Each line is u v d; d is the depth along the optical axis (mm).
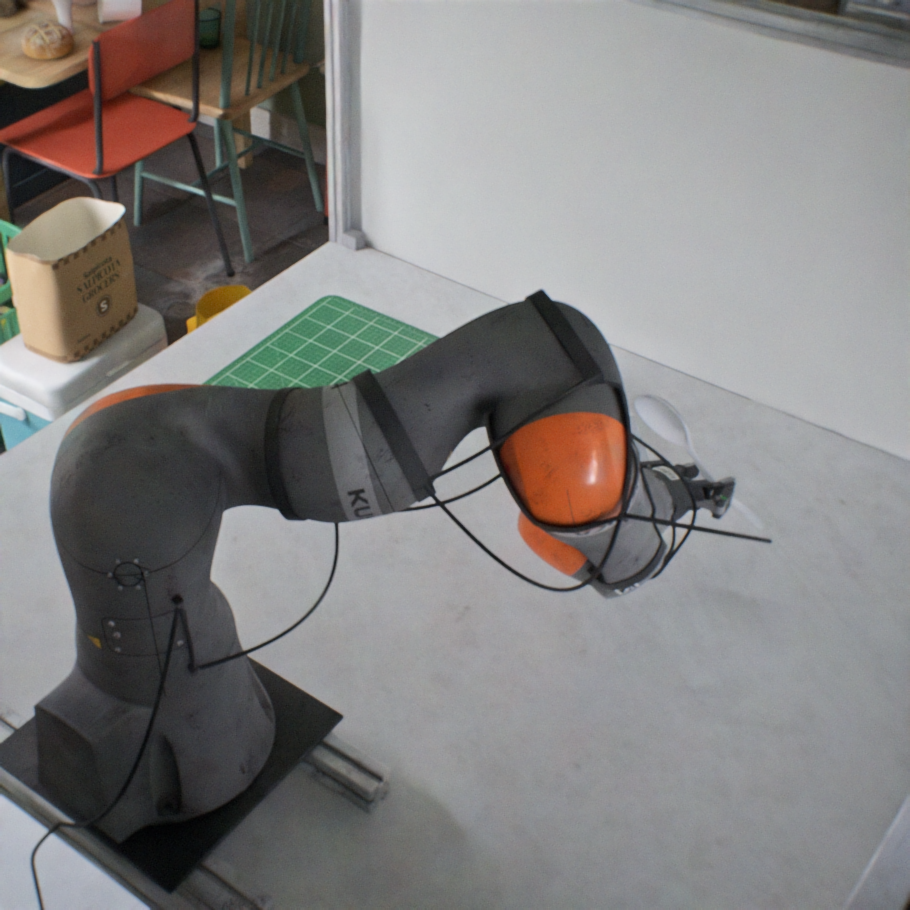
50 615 1854
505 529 1976
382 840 1584
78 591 1370
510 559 1929
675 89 2025
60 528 1352
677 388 2229
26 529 1984
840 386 2096
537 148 2224
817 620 1842
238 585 1893
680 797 1629
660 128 2070
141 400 1406
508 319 1362
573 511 1319
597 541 1573
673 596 1875
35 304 3036
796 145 1953
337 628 1831
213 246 4134
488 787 1638
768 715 1721
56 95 4288
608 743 1687
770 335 2126
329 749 1639
